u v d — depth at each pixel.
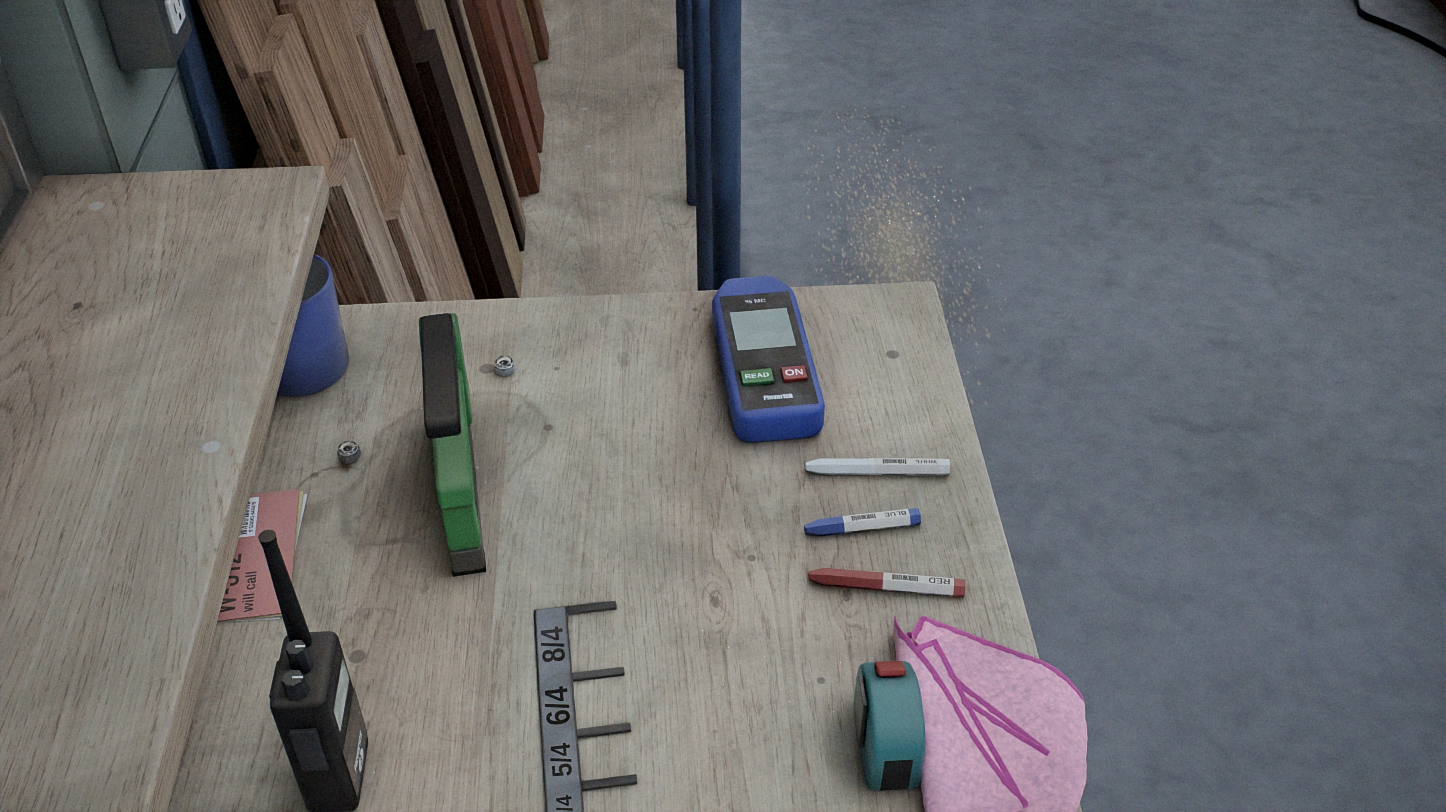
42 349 1.061
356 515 1.112
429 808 0.918
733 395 1.166
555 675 0.992
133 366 1.046
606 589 1.054
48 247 1.158
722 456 1.158
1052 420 2.513
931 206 3.010
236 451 0.978
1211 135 3.212
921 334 1.272
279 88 1.493
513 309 1.303
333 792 0.896
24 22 1.145
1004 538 1.090
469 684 0.991
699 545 1.086
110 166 1.237
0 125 1.166
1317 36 3.554
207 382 1.032
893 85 3.388
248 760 0.946
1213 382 2.585
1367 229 2.937
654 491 1.129
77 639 0.857
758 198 3.037
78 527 0.926
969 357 2.642
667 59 3.346
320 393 1.219
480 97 2.569
